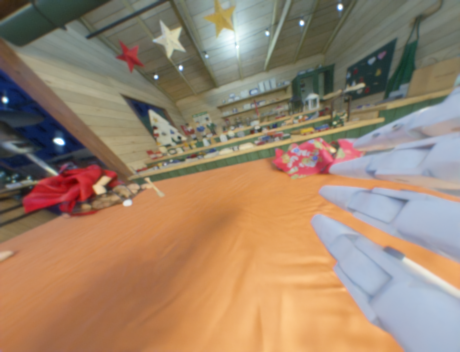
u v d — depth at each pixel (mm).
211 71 2084
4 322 147
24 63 751
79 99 989
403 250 119
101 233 296
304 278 117
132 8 1208
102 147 1004
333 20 1721
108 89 1267
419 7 1112
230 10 662
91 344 109
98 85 1179
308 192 248
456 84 828
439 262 105
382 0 1314
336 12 1630
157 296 133
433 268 102
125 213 378
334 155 292
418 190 184
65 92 917
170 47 744
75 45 1102
